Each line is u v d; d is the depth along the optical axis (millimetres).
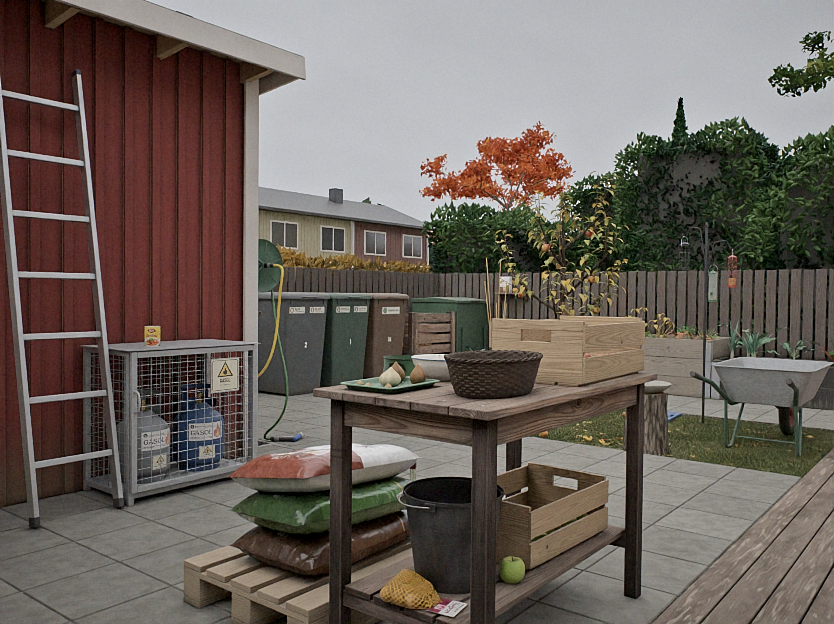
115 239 3830
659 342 7560
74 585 2503
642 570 2692
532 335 2465
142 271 3956
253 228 4490
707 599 2441
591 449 4794
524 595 1947
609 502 3572
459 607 1838
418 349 8646
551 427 1949
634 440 2429
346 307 7657
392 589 1874
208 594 2355
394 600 1846
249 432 3992
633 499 2434
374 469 2441
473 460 1707
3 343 3385
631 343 2360
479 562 1700
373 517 2401
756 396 4847
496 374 1800
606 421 5967
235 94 4415
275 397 7026
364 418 1936
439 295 10355
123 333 3872
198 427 3848
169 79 4059
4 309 3385
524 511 2090
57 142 3581
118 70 3822
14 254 3190
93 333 3424
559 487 2560
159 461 3643
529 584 2002
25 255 3474
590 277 5788
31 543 2914
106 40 3766
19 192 3446
